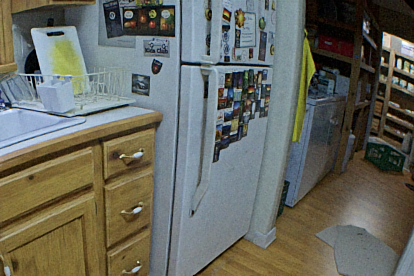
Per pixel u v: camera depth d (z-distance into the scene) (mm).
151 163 1385
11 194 972
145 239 1567
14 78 1375
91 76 1412
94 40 1283
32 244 1130
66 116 1155
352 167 3447
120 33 1174
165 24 1020
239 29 1128
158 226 1590
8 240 1041
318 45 2631
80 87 1362
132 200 1377
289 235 2230
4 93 1366
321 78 2397
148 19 1051
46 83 1138
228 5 1010
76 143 1043
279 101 1564
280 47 1378
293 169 2338
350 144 3027
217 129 1342
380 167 3556
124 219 1397
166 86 1178
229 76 1229
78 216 1209
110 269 1491
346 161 3177
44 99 1137
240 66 1267
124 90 1329
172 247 1588
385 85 4593
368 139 4063
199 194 1403
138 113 1211
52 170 1036
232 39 1130
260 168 1870
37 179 1012
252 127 1568
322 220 2405
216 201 1623
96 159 1168
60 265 1270
